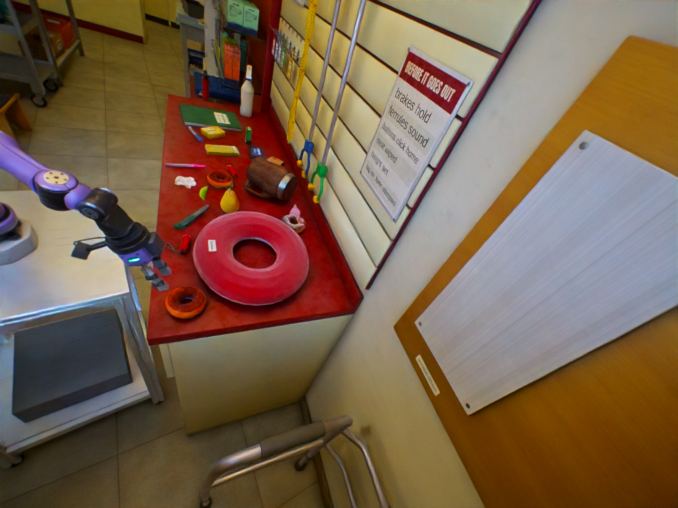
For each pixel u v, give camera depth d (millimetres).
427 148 567
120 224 491
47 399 959
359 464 931
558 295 370
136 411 1211
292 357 998
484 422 486
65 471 1025
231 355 827
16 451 940
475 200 504
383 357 782
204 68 2758
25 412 935
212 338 725
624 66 311
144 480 1075
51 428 985
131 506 1019
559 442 384
